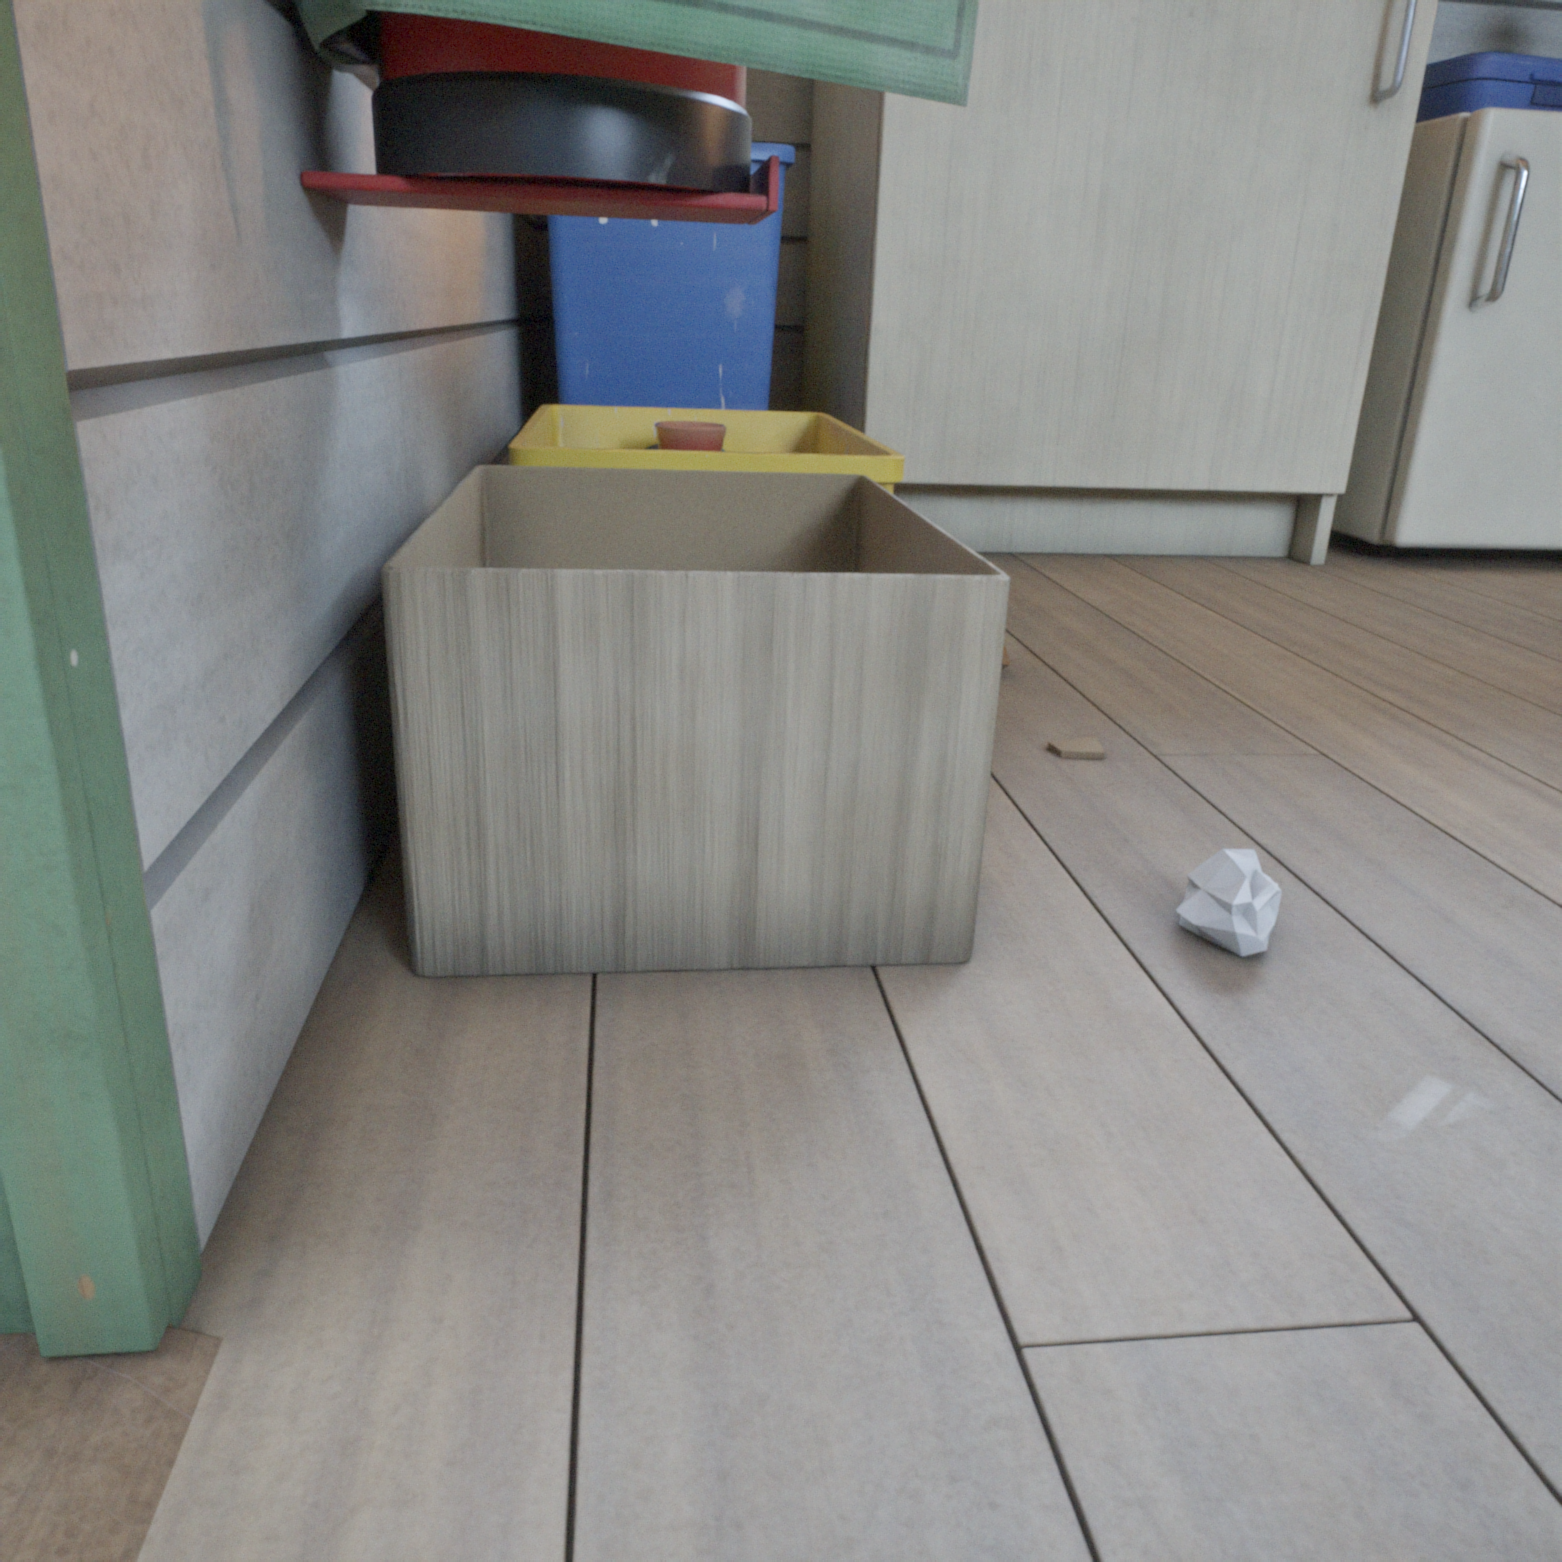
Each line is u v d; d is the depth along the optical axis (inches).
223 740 14.76
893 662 19.35
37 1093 11.42
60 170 10.57
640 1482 11.74
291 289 17.90
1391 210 53.56
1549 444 58.36
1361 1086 18.39
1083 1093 17.96
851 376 56.75
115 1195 11.89
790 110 68.21
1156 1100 17.86
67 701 10.64
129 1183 11.91
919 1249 14.82
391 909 22.51
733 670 19.09
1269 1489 11.93
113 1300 12.29
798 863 20.34
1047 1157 16.55
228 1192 14.85
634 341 51.36
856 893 20.66
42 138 10.24
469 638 18.43
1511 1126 17.60
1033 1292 14.24
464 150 17.69
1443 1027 20.06
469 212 38.72
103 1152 11.71
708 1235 14.91
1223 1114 17.61
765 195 19.59
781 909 20.60
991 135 50.64
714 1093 17.61
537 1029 18.99
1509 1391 13.16
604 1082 17.76
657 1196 15.53
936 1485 11.83
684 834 19.93
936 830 20.44
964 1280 14.37
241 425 15.53
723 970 20.90
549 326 70.52
